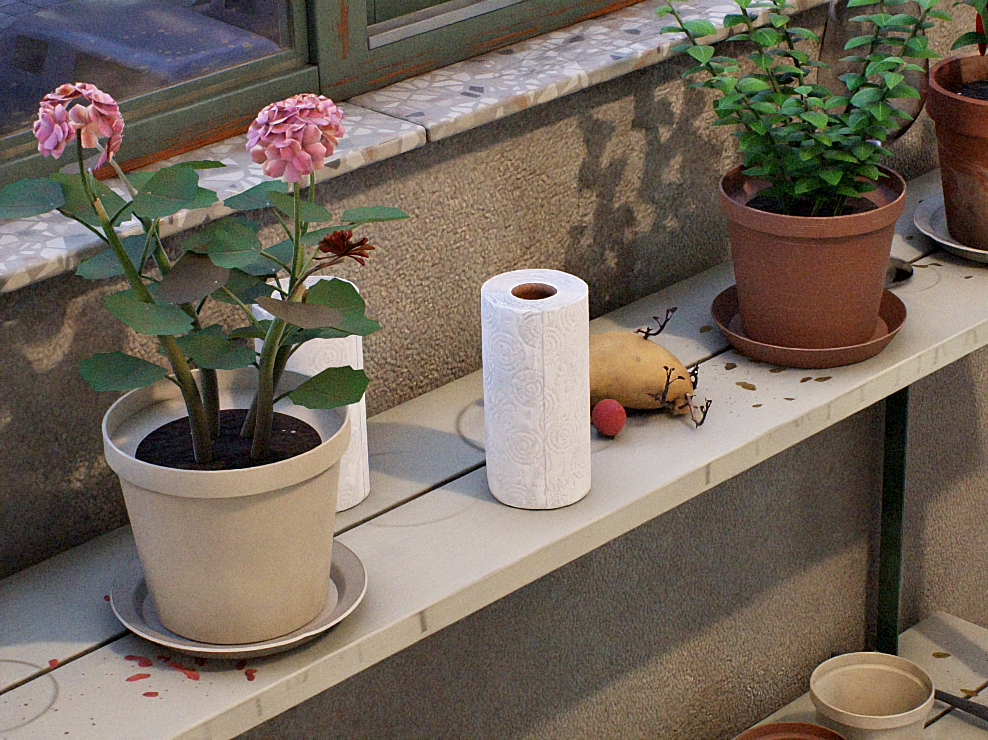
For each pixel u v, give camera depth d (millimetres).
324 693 1810
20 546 1573
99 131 1352
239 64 1672
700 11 1891
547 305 1561
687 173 1939
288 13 1690
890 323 1840
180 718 1401
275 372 1458
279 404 1510
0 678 1444
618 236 1901
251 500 1408
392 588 1526
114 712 1408
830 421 1755
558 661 1994
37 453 1563
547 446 1592
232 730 1417
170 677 1440
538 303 1565
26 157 1552
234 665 1450
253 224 1422
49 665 1456
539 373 1571
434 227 1757
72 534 1601
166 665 1452
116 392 1594
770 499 2140
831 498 2205
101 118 1324
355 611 1502
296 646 1462
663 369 1711
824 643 2262
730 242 1811
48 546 1590
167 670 1447
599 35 1844
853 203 1816
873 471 2241
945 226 2014
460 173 1761
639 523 1632
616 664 2049
